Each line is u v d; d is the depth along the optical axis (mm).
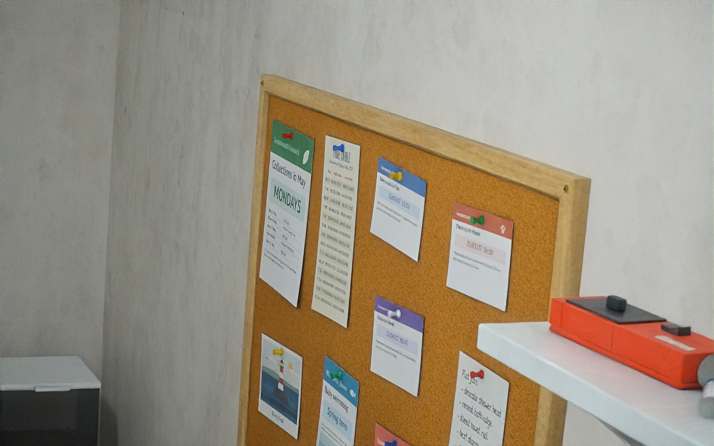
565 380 1107
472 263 1580
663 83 1295
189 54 2483
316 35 1994
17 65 2823
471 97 1610
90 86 2884
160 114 2629
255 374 2168
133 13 2791
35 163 2873
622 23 1351
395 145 1749
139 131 2748
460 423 1603
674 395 1065
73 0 2839
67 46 2852
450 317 1628
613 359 1145
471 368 1582
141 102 2737
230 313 2300
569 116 1434
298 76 2051
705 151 1242
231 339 2297
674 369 1081
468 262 1588
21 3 2802
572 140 1430
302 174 2001
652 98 1310
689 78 1261
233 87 2287
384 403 1778
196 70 2449
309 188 1979
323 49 1972
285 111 2060
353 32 1886
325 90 1967
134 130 2778
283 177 2062
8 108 2832
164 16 2612
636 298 1334
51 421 2983
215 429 2368
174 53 2557
